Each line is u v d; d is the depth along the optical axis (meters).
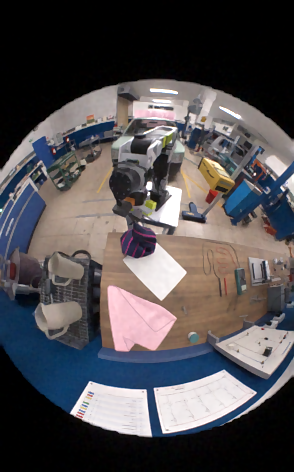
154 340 0.434
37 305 0.593
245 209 1.520
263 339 0.234
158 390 0.160
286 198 1.345
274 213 2.121
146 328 0.444
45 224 1.379
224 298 0.543
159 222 0.586
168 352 0.396
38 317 0.396
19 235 0.821
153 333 0.445
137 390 0.153
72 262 0.551
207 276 0.568
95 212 1.587
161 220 0.587
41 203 1.283
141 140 0.139
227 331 0.482
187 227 1.722
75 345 0.318
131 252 0.512
